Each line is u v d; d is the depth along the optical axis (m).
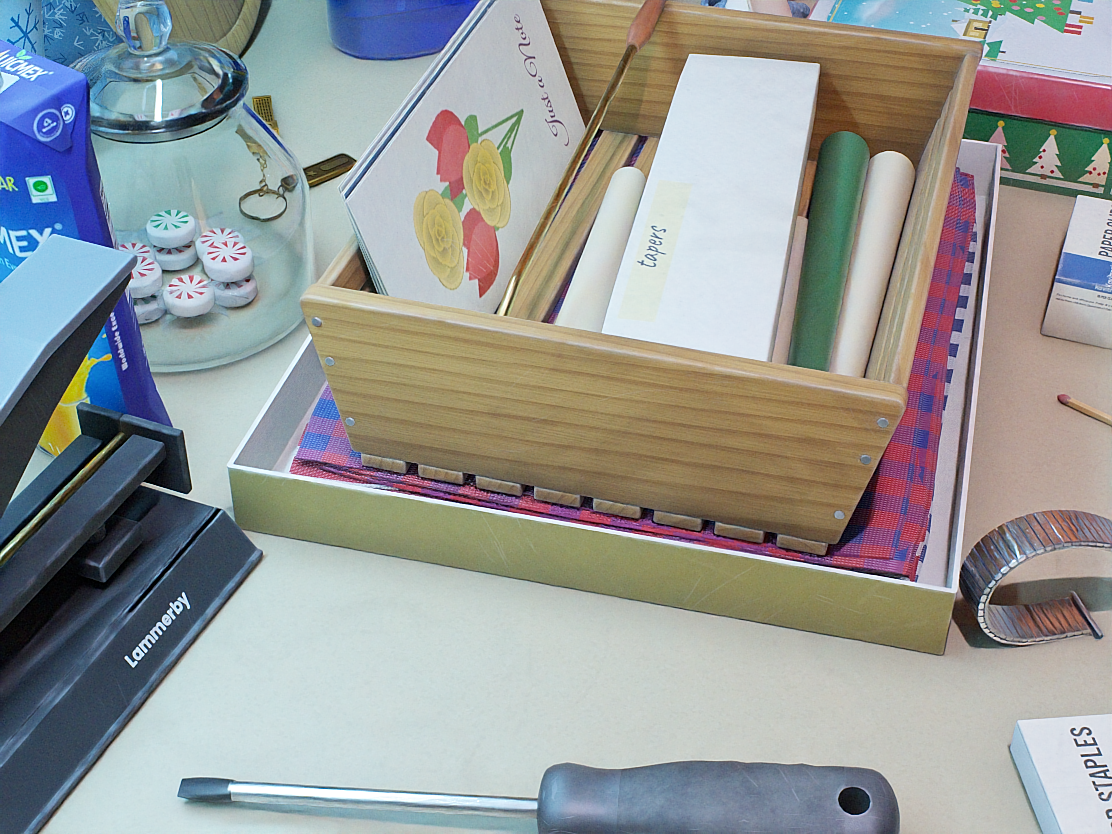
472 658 0.580
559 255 0.721
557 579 0.605
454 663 0.579
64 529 0.559
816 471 0.565
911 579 0.590
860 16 0.837
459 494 0.616
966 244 0.746
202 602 0.591
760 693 0.569
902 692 0.570
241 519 0.626
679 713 0.562
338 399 0.605
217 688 0.569
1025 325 0.735
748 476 0.574
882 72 0.749
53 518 0.563
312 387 0.684
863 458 0.556
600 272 0.679
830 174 0.720
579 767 0.513
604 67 0.785
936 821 0.528
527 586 0.608
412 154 0.640
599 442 0.583
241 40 0.923
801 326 0.642
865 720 0.560
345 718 0.559
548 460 0.595
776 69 0.745
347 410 0.607
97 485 0.577
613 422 0.577
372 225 0.607
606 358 0.562
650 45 0.772
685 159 0.684
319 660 0.579
